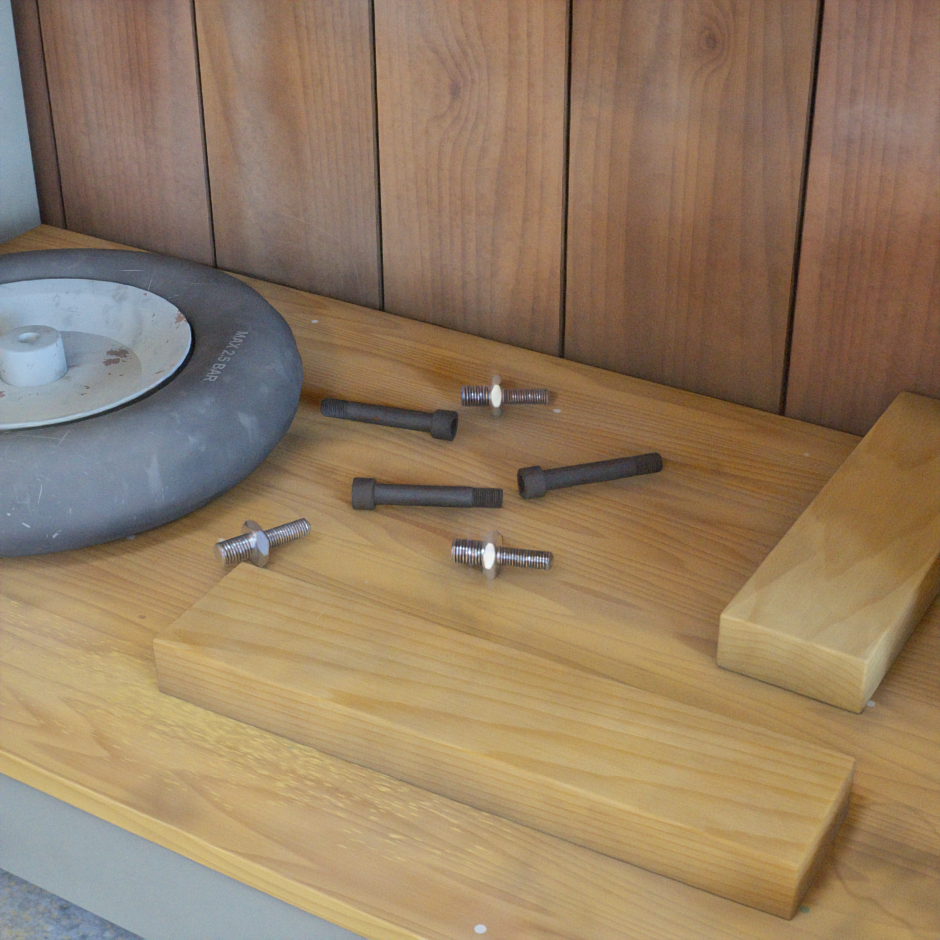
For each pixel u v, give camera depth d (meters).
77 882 0.974
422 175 1.344
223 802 0.907
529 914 0.838
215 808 0.903
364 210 1.389
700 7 1.162
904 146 1.132
